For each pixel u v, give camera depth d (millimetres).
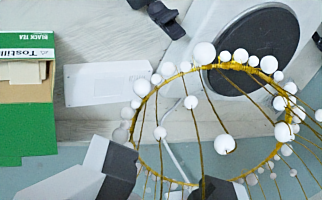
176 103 530
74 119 474
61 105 437
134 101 145
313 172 655
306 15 380
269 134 708
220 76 403
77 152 446
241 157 607
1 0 273
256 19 337
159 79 138
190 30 355
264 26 352
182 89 416
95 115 485
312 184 641
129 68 400
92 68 383
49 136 313
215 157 573
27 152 291
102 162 68
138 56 415
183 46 368
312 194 609
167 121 572
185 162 529
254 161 615
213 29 344
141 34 386
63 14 320
